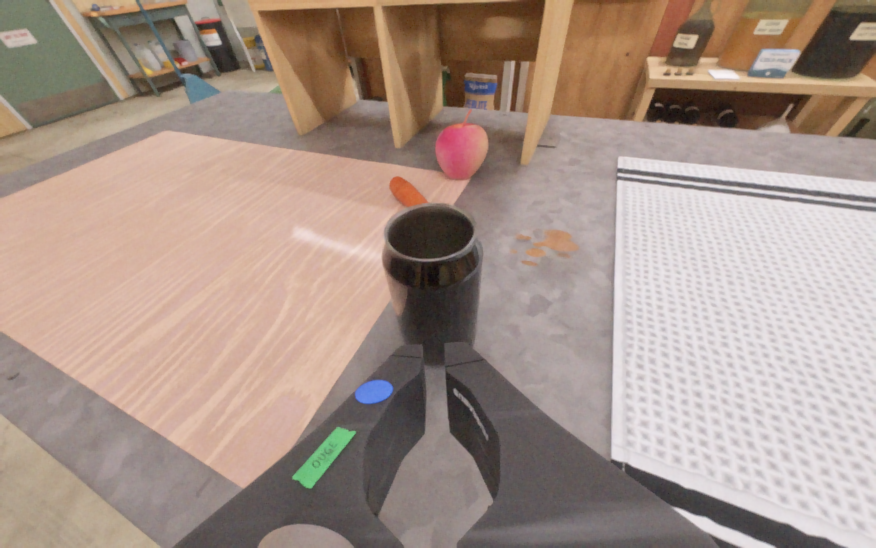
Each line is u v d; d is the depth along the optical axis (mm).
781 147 459
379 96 2655
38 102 3555
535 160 479
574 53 1937
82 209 462
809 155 438
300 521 57
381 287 313
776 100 1707
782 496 177
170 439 223
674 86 1523
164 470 209
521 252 337
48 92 3603
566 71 2016
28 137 3359
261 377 252
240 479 202
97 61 3895
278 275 335
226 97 836
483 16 526
